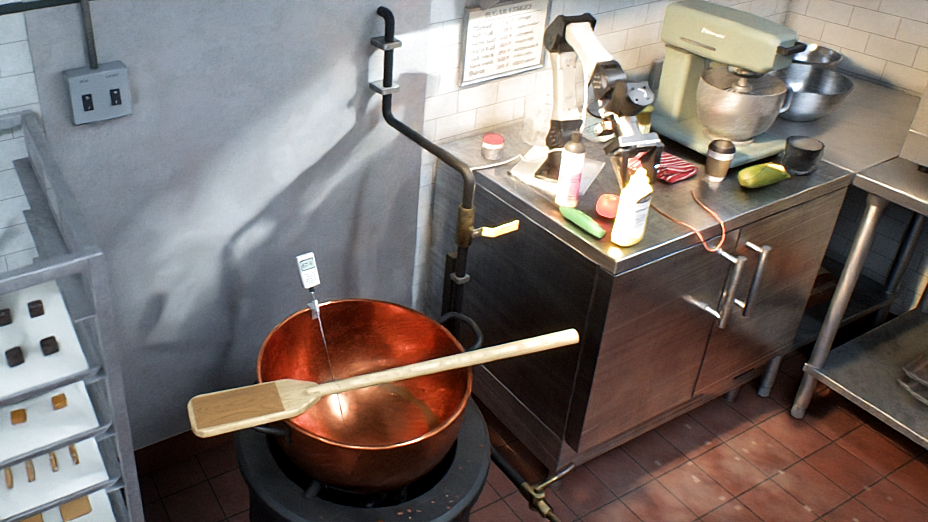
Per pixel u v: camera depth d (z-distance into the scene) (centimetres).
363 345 205.1
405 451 159.7
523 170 218.7
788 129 236.6
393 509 167.3
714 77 228.5
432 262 254.8
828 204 213.1
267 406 165.6
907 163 215.1
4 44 170.6
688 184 209.9
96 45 179.1
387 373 172.0
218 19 189.4
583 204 203.1
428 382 195.5
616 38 252.7
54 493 143.3
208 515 227.5
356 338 205.0
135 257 207.3
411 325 197.5
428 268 259.1
